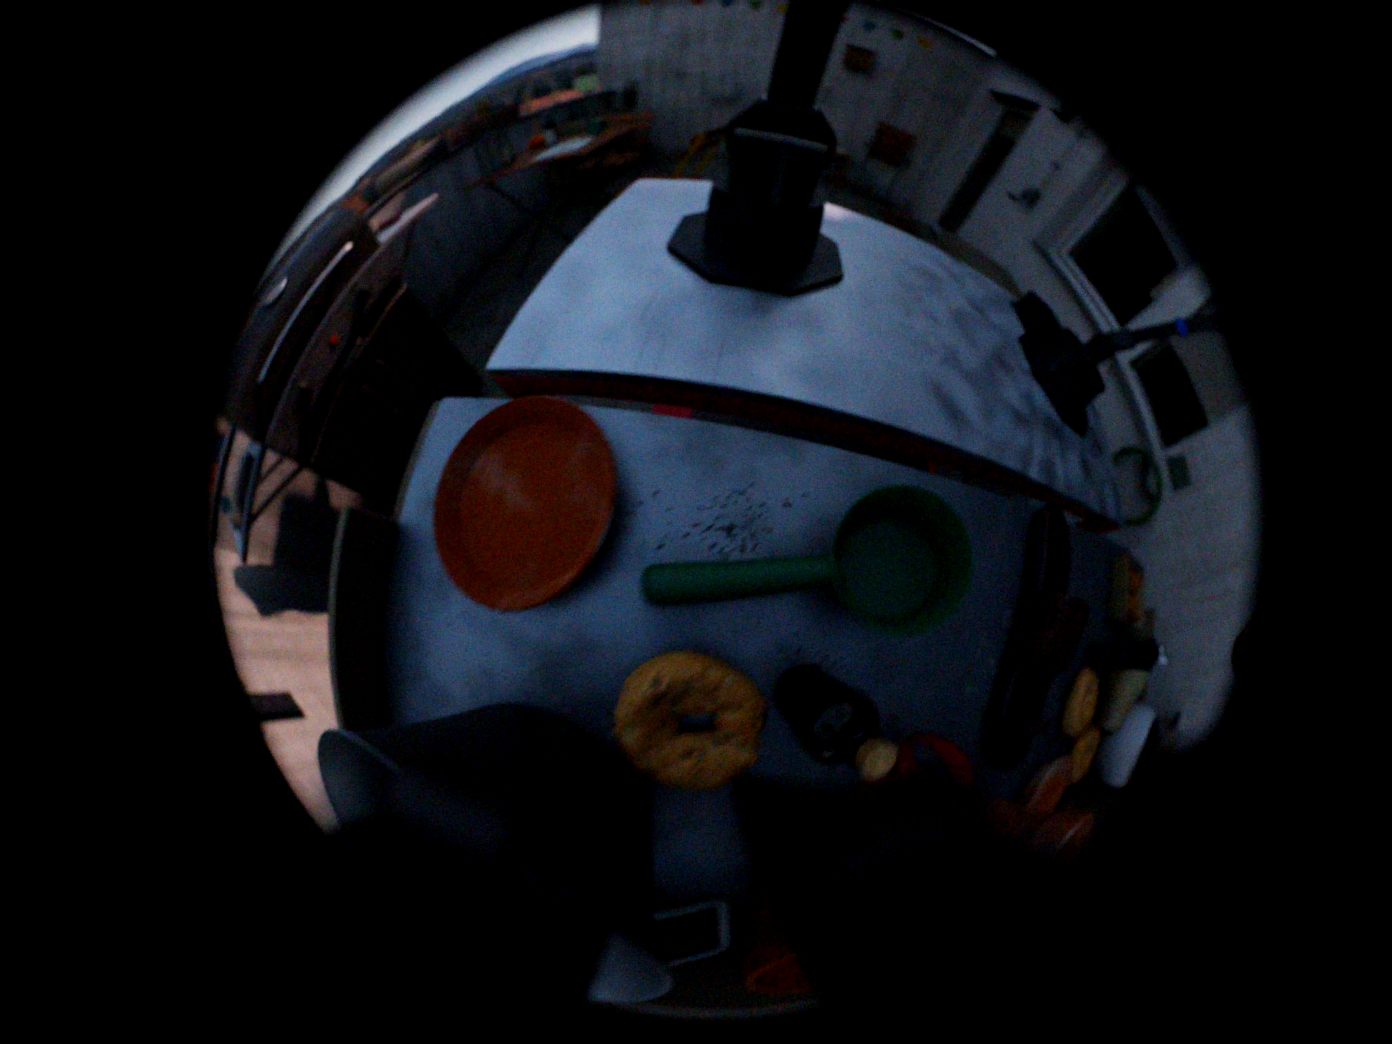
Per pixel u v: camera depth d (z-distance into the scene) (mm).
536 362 222
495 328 1181
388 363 492
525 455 194
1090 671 195
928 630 139
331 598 95
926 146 1271
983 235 1227
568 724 156
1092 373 246
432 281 894
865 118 1195
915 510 182
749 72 858
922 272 331
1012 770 178
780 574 162
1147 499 476
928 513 174
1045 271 823
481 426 181
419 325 560
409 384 611
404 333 511
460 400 203
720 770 143
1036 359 321
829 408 242
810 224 227
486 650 165
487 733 99
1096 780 156
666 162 1887
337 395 330
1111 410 639
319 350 204
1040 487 278
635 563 194
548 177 1251
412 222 306
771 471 219
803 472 222
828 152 158
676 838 148
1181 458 290
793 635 194
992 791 172
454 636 162
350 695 90
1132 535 545
